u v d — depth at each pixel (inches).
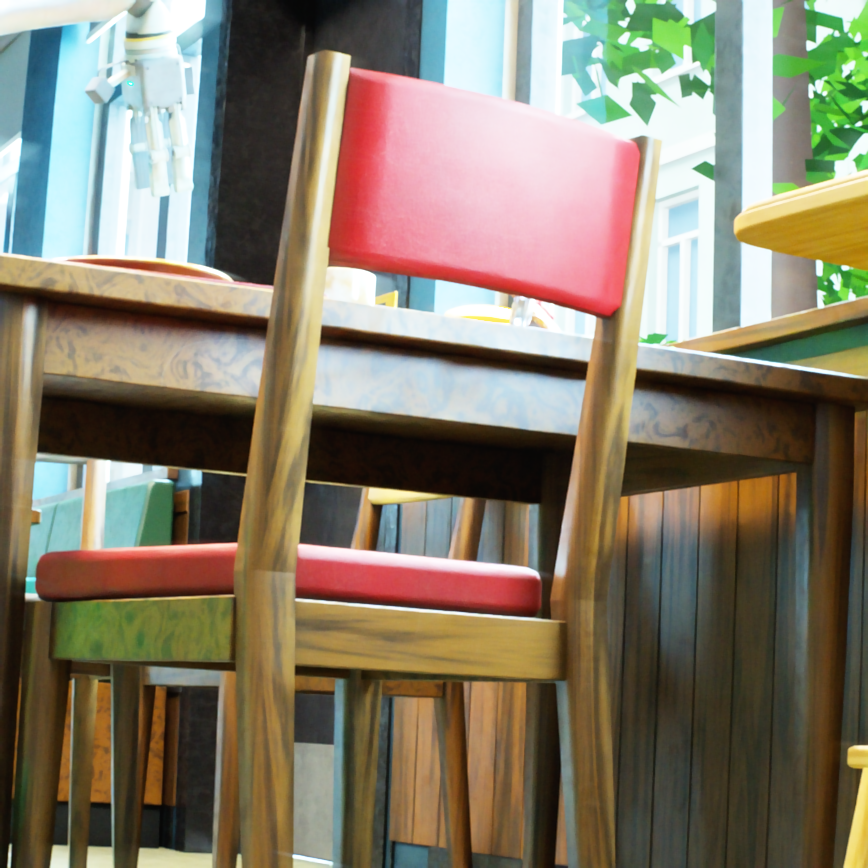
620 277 77.86
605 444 78.01
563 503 124.77
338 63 70.16
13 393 83.47
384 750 152.89
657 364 96.54
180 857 178.89
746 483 117.43
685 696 120.53
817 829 100.41
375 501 147.53
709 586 119.58
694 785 118.78
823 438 102.41
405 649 73.43
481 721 141.05
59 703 80.90
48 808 80.40
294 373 69.88
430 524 150.27
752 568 116.13
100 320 86.18
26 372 83.80
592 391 78.54
